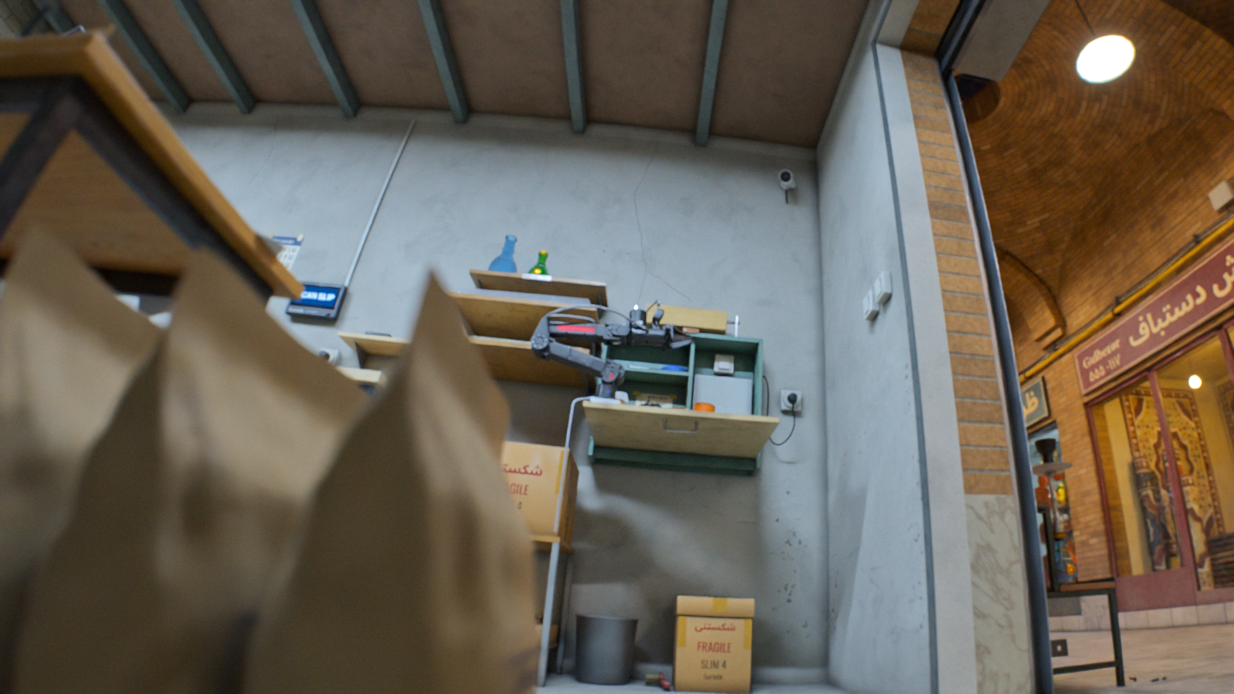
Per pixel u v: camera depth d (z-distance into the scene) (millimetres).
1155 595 4629
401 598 271
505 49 2652
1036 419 6793
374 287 2485
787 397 2505
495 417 550
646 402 1900
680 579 2161
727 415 1862
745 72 2781
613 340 1966
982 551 1420
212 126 2739
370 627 258
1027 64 5157
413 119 2925
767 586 2195
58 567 237
